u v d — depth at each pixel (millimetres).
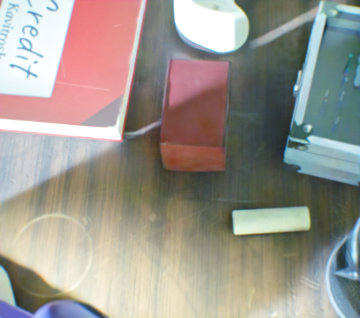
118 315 434
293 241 446
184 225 457
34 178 483
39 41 510
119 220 463
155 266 446
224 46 505
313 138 415
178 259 447
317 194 459
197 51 519
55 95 486
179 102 442
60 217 468
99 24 512
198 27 490
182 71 453
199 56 517
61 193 476
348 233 445
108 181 477
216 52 514
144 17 538
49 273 450
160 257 449
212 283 438
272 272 438
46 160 488
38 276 450
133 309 435
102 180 477
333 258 427
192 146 428
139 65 518
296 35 518
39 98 486
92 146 490
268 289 433
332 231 447
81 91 486
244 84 503
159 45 525
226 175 471
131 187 473
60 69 496
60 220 467
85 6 521
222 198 464
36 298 443
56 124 475
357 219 449
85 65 496
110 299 439
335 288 409
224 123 432
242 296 433
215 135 429
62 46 506
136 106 502
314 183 463
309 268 437
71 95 485
